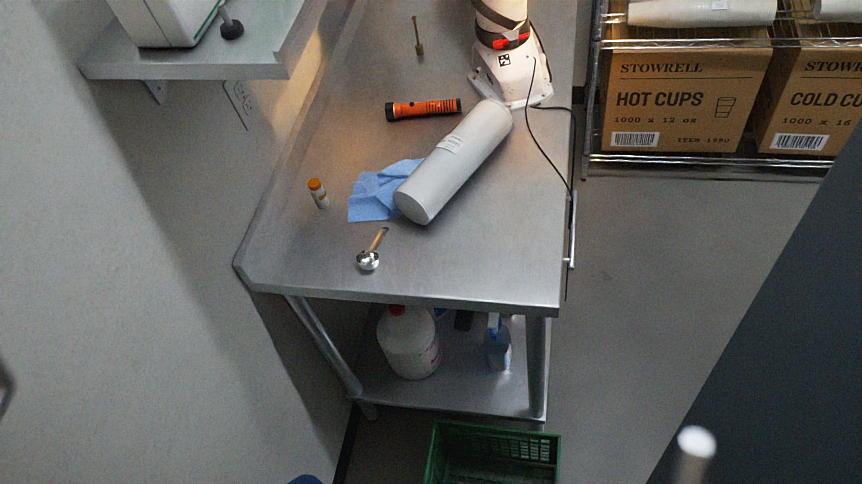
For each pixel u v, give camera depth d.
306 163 1.309
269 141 1.206
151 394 0.896
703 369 1.814
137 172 0.841
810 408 0.512
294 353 1.377
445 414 1.840
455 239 1.128
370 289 1.086
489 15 1.235
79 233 0.746
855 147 0.459
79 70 0.732
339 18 1.528
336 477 1.694
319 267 1.132
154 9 0.666
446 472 1.735
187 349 0.977
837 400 0.464
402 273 1.097
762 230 2.082
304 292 1.128
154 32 0.694
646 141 2.136
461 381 1.646
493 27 1.261
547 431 1.766
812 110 1.913
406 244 1.137
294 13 0.695
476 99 1.360
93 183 0.763
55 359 0.721
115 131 0.795
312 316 1.305
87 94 0.746
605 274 2.062
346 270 1.119
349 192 1.239
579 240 2.162
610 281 2.042
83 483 0.775
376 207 1.195
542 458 1.722
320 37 1.420
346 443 1.760
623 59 1.870
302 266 1.139
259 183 1.177
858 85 1.808
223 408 1.094
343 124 1.371
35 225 0.683
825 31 1.784
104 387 0.802
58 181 0.711
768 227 2.086
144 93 0.845
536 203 1.153
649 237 2.128
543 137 1.258
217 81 1.018
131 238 0.836
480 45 1.323
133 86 0.824
